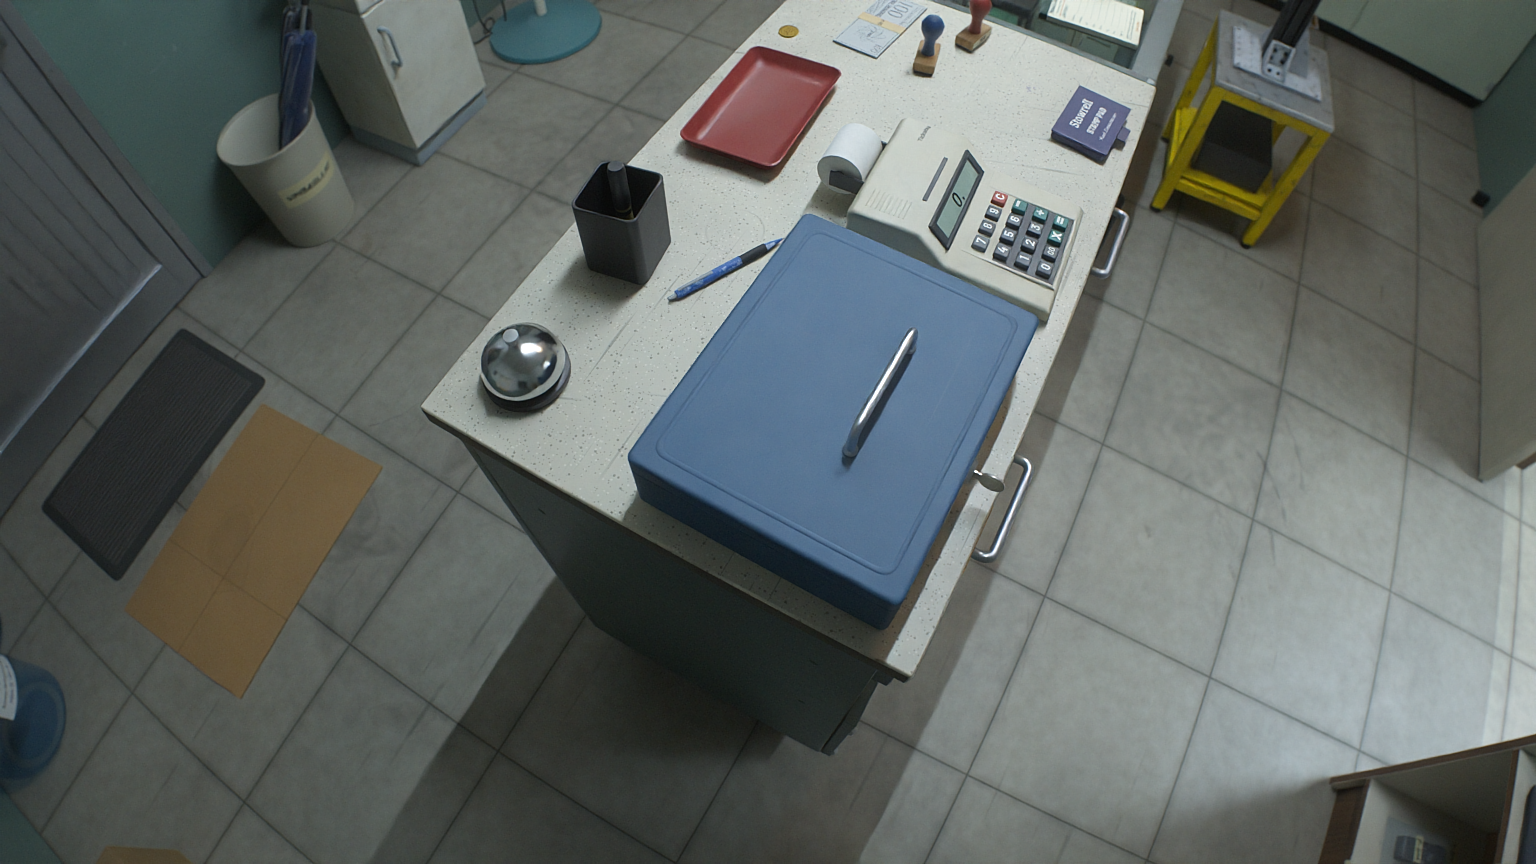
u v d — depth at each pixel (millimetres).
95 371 1778
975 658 1539
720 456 630
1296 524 1661
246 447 1748
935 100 945
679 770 1443
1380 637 1529
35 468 1699
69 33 1341
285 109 1707
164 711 1455
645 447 633
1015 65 985
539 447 724
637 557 820
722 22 2472
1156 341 1891
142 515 1657
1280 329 1916
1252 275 1999
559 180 2131
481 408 743
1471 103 2434
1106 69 989
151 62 1559
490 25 2496
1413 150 2298
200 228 1913
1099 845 1363
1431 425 1783
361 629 1557
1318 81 1691
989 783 1426
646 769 1443
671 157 895
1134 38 1012
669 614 989
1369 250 2062
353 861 1341
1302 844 1338
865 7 1040
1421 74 2482
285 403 1808
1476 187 2231
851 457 629
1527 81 2058
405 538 1652
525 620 1574
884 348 676
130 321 1825
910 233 772
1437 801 1201
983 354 674
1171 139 2066
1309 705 1469
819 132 914
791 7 1038
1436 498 1685
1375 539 1639
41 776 1367
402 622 1566
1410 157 2279
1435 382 1846
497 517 1677
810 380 661
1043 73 979
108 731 1426
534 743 1461
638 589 959
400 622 1566
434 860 1351
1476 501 1679
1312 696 1477
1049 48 1006
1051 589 1603
